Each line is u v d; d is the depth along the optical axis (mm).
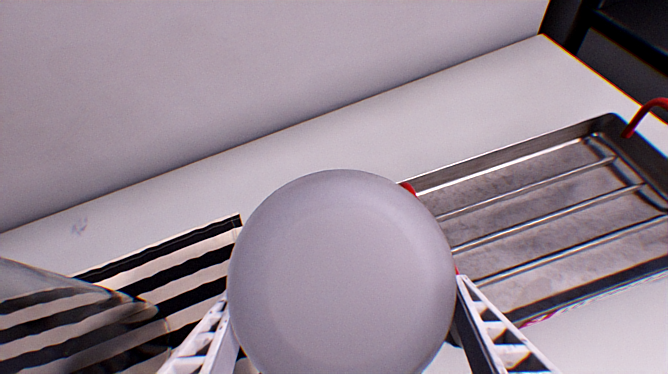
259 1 283
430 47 379
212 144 370
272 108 363
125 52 275
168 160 365
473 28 381
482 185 310
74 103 290
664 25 368
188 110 331
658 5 387
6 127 285
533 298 254
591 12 402
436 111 370
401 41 360
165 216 339
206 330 106
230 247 311
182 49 289
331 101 384
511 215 291
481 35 392
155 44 279
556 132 306
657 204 281
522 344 93
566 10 429
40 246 337
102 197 361
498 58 402
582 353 235
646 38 361
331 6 307
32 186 332
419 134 355
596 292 228
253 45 307
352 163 346
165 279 301
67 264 323
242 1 278
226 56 306
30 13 237
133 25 263
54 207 358
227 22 286
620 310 247
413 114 371
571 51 468
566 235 276
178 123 337
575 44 461
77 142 315
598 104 348
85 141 317
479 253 277
